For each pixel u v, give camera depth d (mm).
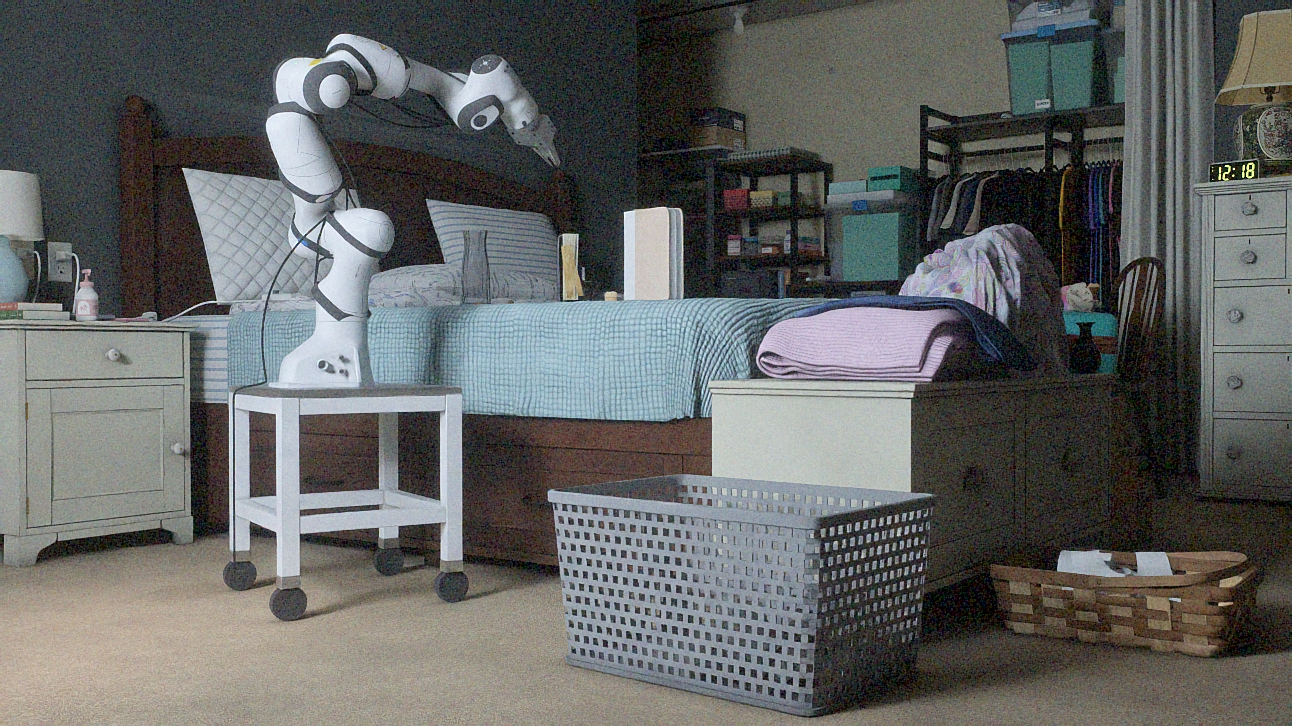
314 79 2581
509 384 2981
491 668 2176
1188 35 5473
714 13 7221
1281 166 4602
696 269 7186
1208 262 4573
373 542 3612
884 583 2010
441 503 2752
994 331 2539
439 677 2118
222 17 4169
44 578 3070
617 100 5839
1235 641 2384
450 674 2137
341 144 4473
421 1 4866
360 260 2755
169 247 3962
